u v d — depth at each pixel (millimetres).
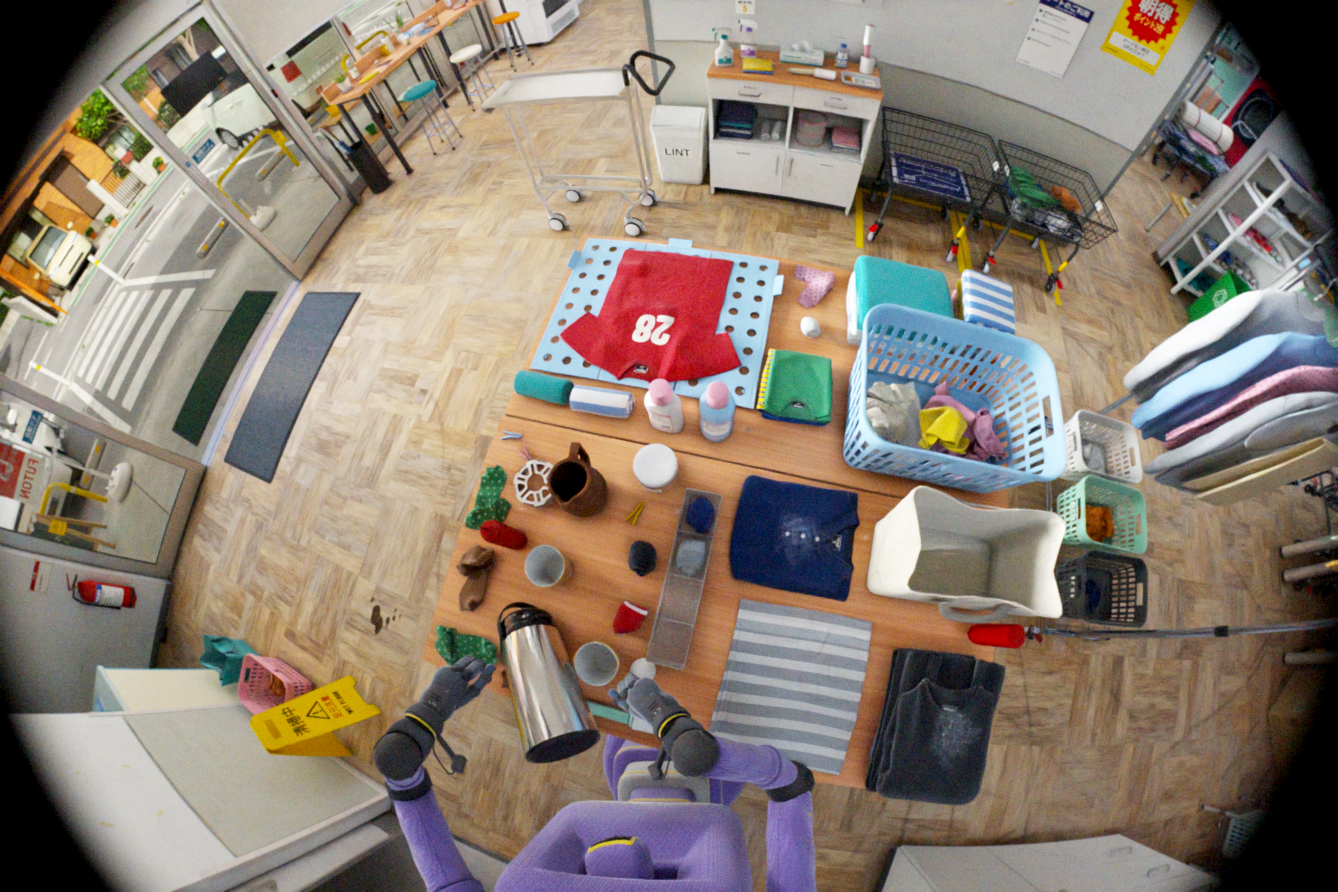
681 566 1010
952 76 1601
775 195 2483
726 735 896
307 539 2019
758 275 1323
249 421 2374
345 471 2140
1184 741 1117
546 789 1517
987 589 933
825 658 934
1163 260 2071
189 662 1799
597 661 988
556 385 1181
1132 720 1249
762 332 1247
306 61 3600
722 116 2084
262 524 2085
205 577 2001
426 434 2158
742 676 940
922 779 706
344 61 3661
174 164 1526
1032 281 2146
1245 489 684
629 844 540
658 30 1847
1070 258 1846
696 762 524
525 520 1134
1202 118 2014
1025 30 1194
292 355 2525
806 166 2158
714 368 1213
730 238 2413
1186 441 878
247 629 1858
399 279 2622
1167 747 1138
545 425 1225
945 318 913
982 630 817
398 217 2905
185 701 1264
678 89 2197
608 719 940
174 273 3554
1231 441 662
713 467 1134
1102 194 1743
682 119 2193
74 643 1203
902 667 856
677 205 2558
